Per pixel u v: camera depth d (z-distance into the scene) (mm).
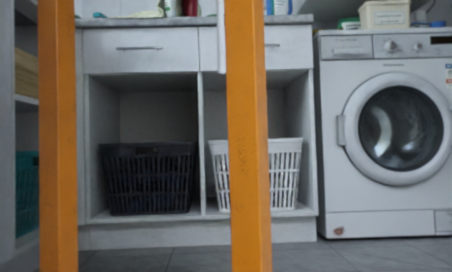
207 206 1991
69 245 667
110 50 1745
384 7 1867
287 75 1908
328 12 2240
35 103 1397
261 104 546
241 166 535
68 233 666
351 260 1508
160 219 1740
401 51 1819
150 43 1751
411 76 1776
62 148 662
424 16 1961
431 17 2443
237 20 543
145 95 2369
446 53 1825
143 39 1751
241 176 535
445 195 1800
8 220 1167
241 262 531
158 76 1832
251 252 527
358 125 1769
